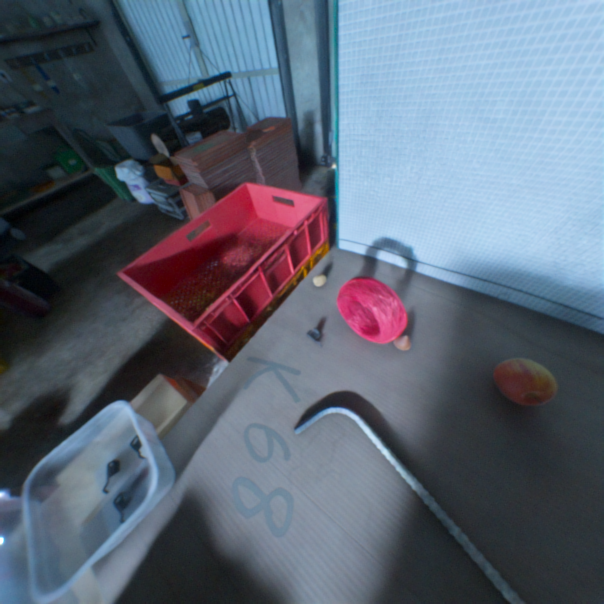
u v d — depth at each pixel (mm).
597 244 309
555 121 255
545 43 227
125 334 1312
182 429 403
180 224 2003
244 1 1704
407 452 332
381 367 413
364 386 398
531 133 273
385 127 362
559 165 277
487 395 360
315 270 593
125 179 2136
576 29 212
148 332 1293
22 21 2291
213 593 279
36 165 2742
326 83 1674
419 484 302
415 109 325
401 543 279
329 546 287
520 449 315
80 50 2637
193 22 2048
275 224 934
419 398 373
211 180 1423
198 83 1771
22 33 2198
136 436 391
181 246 756
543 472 297
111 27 2584
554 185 294
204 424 402
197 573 291
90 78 2795
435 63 279
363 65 318
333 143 2041
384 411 369
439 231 434
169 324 1305
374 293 349
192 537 313
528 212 333
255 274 579
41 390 1168
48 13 2387
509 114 275
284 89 1952
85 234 2182
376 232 525
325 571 275
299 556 286
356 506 306
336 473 331
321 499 316
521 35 231
